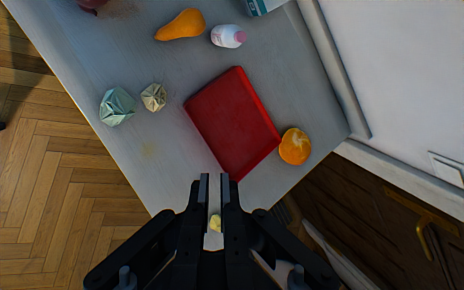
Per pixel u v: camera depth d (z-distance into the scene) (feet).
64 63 1.949
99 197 4.908
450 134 2.149
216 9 2.365
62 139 4.628
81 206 4.808
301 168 2.829
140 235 0.561
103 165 4.897
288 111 2.728
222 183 0.719
